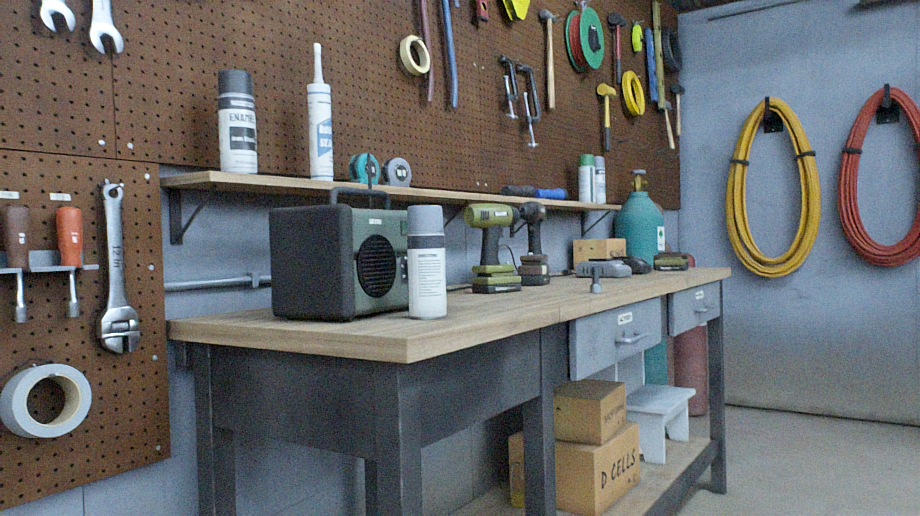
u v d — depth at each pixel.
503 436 2.333
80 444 1.117
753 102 3.884
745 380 3.973
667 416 2.427
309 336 1.045
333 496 1.640
